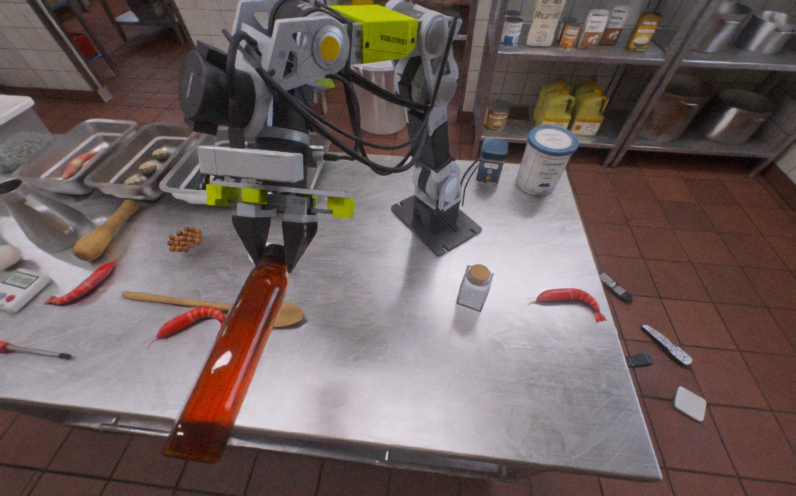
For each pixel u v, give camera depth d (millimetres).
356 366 540
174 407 501
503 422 488
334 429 482
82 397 510
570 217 754
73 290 608
